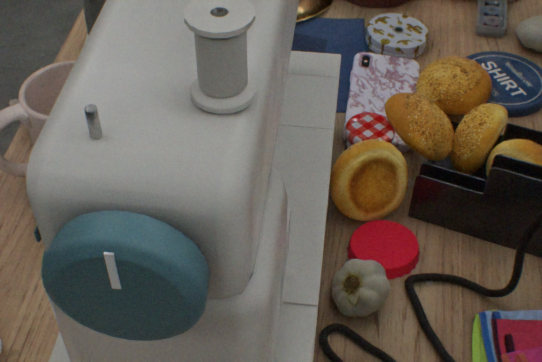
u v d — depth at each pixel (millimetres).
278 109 438
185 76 366
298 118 644
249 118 349
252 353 405
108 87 360
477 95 762
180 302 321
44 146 333
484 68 827
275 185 424
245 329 387
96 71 369
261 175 369
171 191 322
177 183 322
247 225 340
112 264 306
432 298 626
